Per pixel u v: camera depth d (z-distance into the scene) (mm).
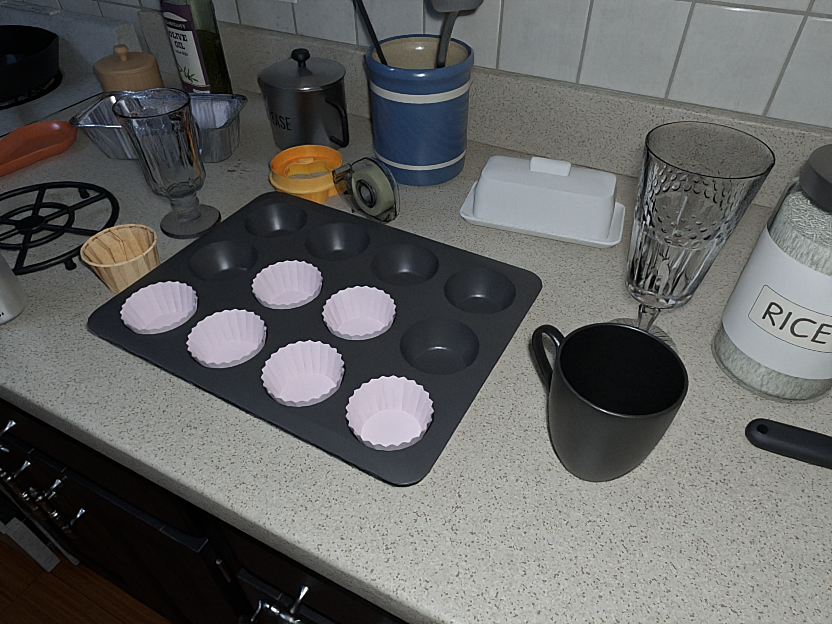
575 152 776
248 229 635
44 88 1062
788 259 416
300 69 767
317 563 404
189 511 586
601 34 688
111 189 745
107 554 940
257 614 615
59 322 561
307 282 581
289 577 511
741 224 681
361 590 396
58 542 1151
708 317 563
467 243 655
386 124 698
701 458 446
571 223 641
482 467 441
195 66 869
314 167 771
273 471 439
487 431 465
